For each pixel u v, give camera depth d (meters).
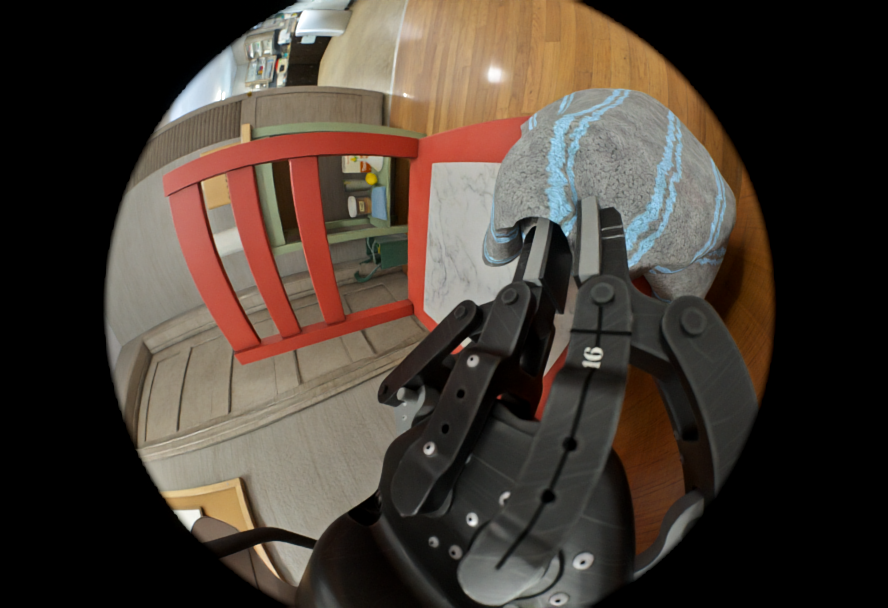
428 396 0.069
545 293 0.054
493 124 0.166
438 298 0.370
